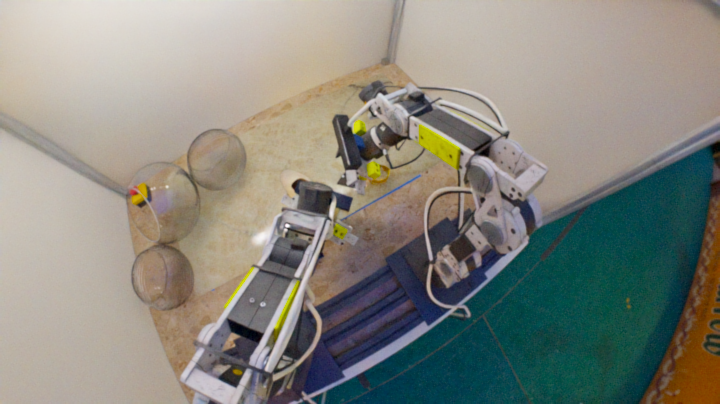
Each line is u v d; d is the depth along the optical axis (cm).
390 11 77.2
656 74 22.5
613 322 129.6
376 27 81.7
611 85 31.6
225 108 78.3
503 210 27.7
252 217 74.0
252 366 19.7
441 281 56.3
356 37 82.0
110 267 52.7
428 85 90.5
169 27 43.9
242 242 71.0
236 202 75.7
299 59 78.5
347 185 54.6
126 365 39.4
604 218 167.5
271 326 25.0
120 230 65.0
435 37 72.2
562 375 118.4
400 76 98.1
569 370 119.2
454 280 51.1
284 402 50.0
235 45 60.4
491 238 31.1
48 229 35.0
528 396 115.3
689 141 20.1
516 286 148.4
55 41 27.0
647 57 22.7
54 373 22.0
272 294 29.4
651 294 134.7
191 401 50.7
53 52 28.1
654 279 140.2
